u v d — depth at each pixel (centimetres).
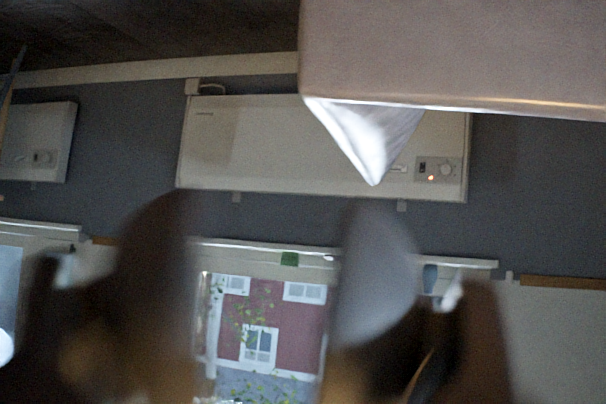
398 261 8.4
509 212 226.9
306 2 84.0
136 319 7.6
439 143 231.2
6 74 340.2
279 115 258.0
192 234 7.9
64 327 7.3
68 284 8.2
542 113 77.3
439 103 79.5
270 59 274.0
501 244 226.2
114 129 302.4
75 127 312.8
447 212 235.8
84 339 8.2
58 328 6.8
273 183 255.0
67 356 6.4
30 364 6.1
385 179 236.9
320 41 82.6
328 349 7.5
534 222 222.8
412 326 8.2
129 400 7.8
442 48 78.6
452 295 9.3
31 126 312.4
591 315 209.6
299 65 83.9
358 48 81.1
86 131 309.4
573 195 218.8
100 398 5.8
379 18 80.8
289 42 260.5
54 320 7.0
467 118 228.4
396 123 106.1
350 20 81.7
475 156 235.0
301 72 83.3
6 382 5.8
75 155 309.6
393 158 130.3
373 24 80.9
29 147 310.5
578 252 215.0
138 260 7.9
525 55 76.2
